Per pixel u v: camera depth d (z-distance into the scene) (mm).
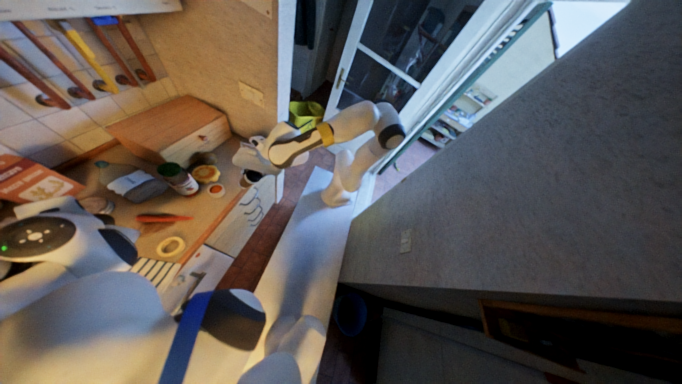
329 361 1234
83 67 544
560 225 350
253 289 1284
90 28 522
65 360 136
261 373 223
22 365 130
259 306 236
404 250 778
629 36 383
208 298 209
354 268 1234
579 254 310
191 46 635
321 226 950
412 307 1360
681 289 220
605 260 282
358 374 1258
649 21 363
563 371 550
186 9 541
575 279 302
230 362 184
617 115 345
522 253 386
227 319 196
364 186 2335
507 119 587
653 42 344
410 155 3289
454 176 702
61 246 272
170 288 628
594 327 369
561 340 527
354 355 1309
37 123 511
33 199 497
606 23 439
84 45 475
